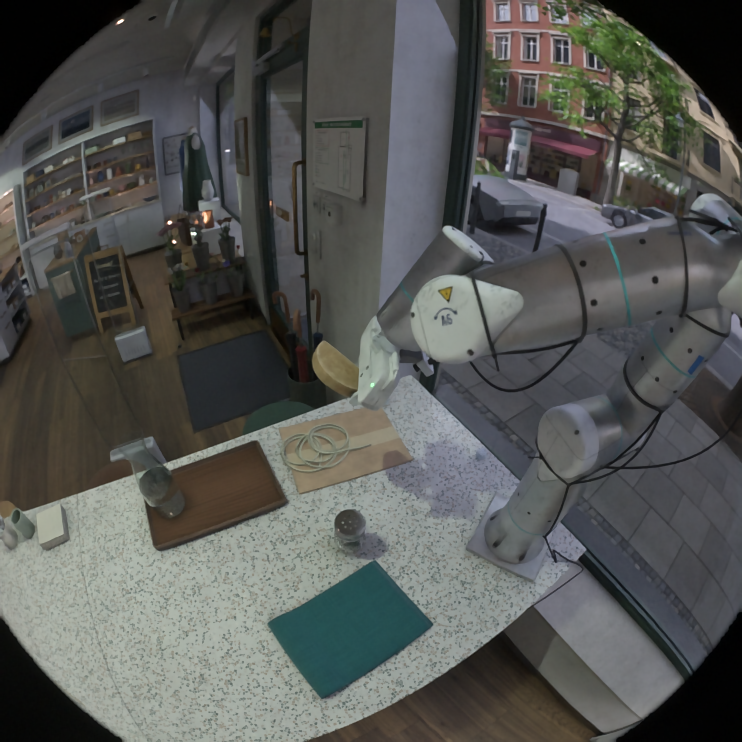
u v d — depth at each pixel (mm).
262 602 623
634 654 717
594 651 788
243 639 551
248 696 451
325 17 912
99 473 1090
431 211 1215
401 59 786
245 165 2337
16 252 3530
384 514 816
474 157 1149
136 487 803
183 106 4047
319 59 1082
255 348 2885
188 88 3869
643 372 405
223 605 604
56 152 2957
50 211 3659
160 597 587
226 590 633
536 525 613
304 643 547
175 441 2071
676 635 703
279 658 529
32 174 2866
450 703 1008
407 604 633
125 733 232
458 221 1225
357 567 706
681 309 253
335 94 1097
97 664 392
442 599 648
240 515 778
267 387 2518
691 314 309
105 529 686
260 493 832
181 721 357
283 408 1444
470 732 871
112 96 3141
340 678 498
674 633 718
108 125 3470
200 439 2104
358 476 895
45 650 321
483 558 722
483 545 737
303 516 800
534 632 1027
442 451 974
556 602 977
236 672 490
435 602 643
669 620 784
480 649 1211
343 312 1654
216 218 3470
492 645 1220
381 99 906
